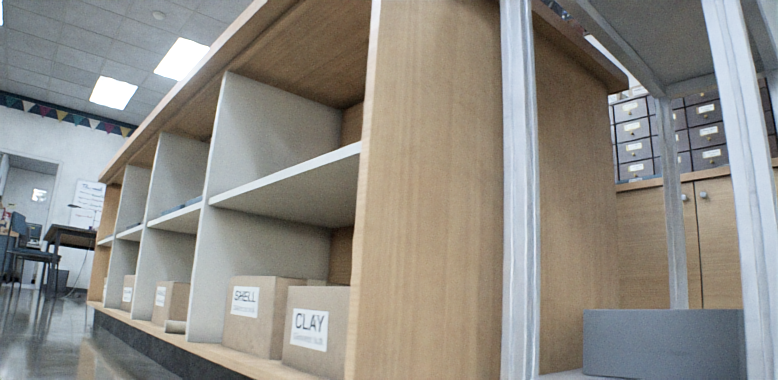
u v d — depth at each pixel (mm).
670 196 1272
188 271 1762
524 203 684
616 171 2629
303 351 811
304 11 990
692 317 583
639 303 2137
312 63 1255
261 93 1330
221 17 4778
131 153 2160
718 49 516
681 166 2343
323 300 787
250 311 1015
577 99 1120
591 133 1141
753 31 971
